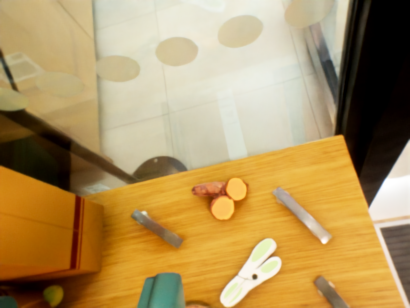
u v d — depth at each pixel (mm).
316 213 474
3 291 480
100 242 535
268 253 461
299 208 466
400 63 402
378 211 1257
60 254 449
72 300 521
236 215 500
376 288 429
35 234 416
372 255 442
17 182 405
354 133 634
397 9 370
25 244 401
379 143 606
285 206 484
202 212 515
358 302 429
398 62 407
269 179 506
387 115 512
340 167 487
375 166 717
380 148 628
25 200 411
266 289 458
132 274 510
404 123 546
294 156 508
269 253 461
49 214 443
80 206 504
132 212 544
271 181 504
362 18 390
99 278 521
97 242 528
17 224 395
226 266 480
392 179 1286
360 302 429
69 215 478
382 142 604
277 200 490
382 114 507
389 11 371
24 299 488
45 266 423
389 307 421
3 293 476
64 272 488
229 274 475
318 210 474
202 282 481
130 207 548
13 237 387
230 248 487
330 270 447
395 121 535
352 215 462
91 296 515
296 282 452
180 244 498
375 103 524
